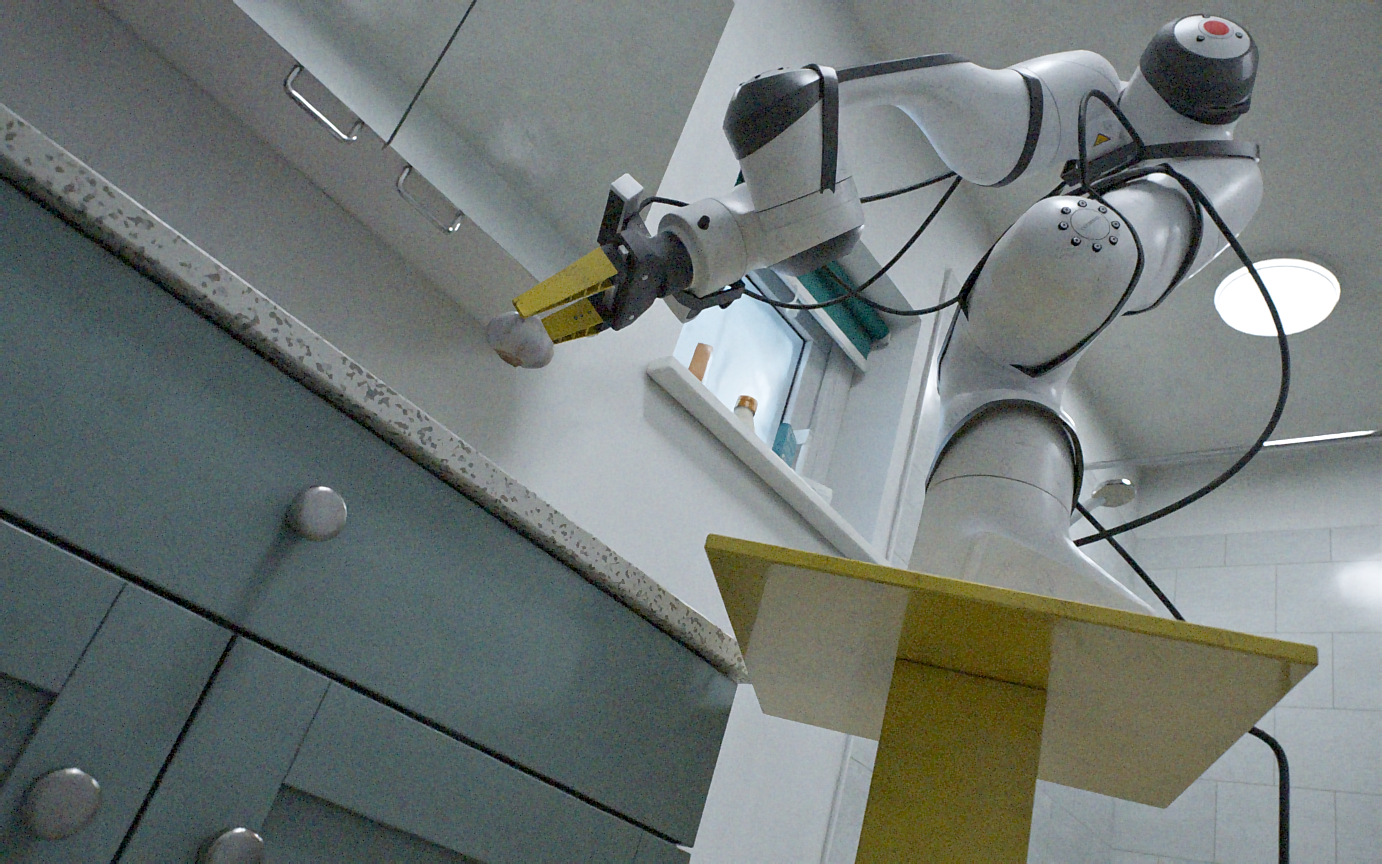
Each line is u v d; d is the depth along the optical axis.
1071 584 0.676
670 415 1.466
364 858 0.618
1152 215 0.858
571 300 0.892
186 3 0.897
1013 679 0.653
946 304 1.093
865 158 1.989
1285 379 0.797
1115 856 2.512
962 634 0.614
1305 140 1.965
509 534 0.722
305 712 0.593
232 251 1.001
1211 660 0.547
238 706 0.565
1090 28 1.893
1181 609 2.747
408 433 0.654
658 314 1.472
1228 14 1.796
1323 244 2.163
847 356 2.119
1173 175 0.870
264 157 1.037
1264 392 2.613
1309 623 2.525
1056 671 0.621
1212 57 0.909
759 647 0.743
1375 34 1.753
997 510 0.718
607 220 0.979
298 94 0.959
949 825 0.619
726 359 1.880
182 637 0.546
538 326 0.886
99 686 0.513
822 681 0.770
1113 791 0.799
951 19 1.958
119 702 0.519
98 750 0.510
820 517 1.663
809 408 2.031
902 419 1.983
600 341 1.375
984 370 0.852
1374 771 2.270
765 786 1.535
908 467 1.963
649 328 1.453
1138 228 0.841
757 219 0.954
